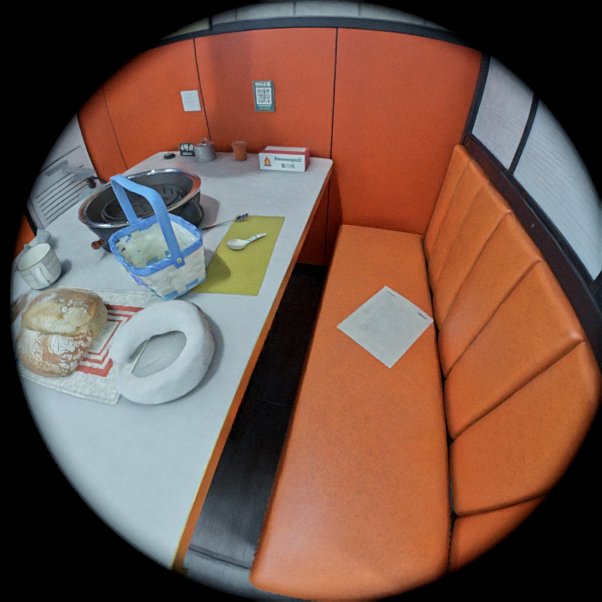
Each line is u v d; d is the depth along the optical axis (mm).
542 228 465
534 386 383
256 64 952
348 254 1154
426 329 887
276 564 464
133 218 541
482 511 458
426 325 898
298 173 1032
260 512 873
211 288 577
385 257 1134
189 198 656
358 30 808
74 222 791
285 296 1608
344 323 888
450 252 874
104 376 423
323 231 1475
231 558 764
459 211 828
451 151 1052
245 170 1052
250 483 938
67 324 408
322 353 814
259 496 909
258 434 1065
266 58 931
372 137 1084
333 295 988
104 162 1392
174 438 366
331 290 1009
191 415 391
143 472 330
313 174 1027
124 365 439
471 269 699
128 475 325
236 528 833
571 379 312
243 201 862
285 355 1325
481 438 496
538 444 335
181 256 479
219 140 1212
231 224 759
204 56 946
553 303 381
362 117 1034
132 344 443
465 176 816
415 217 1307
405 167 1145
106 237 611
